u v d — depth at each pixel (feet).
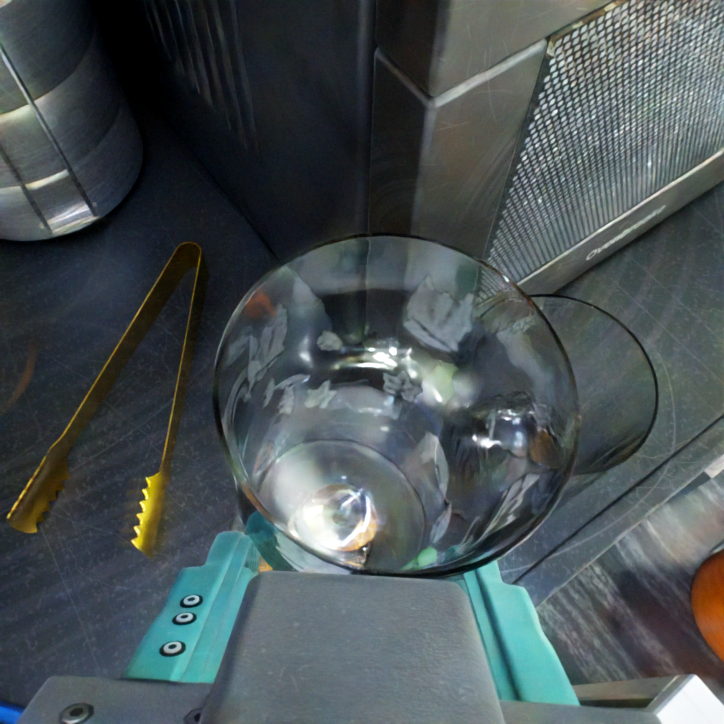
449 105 0.644
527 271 1.151
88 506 1.204
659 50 0.827
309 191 1.019
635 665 3.544
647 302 1.390
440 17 0.554
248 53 0.936
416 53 0.606
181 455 1.245
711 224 1.478
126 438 1.260
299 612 0.291
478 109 0.679
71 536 1.181
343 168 0.869
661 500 1.206
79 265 1.433
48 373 1.321
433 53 0.586
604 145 0.943
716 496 3.938
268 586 0.311
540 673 0.431
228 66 1.026
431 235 0.826
